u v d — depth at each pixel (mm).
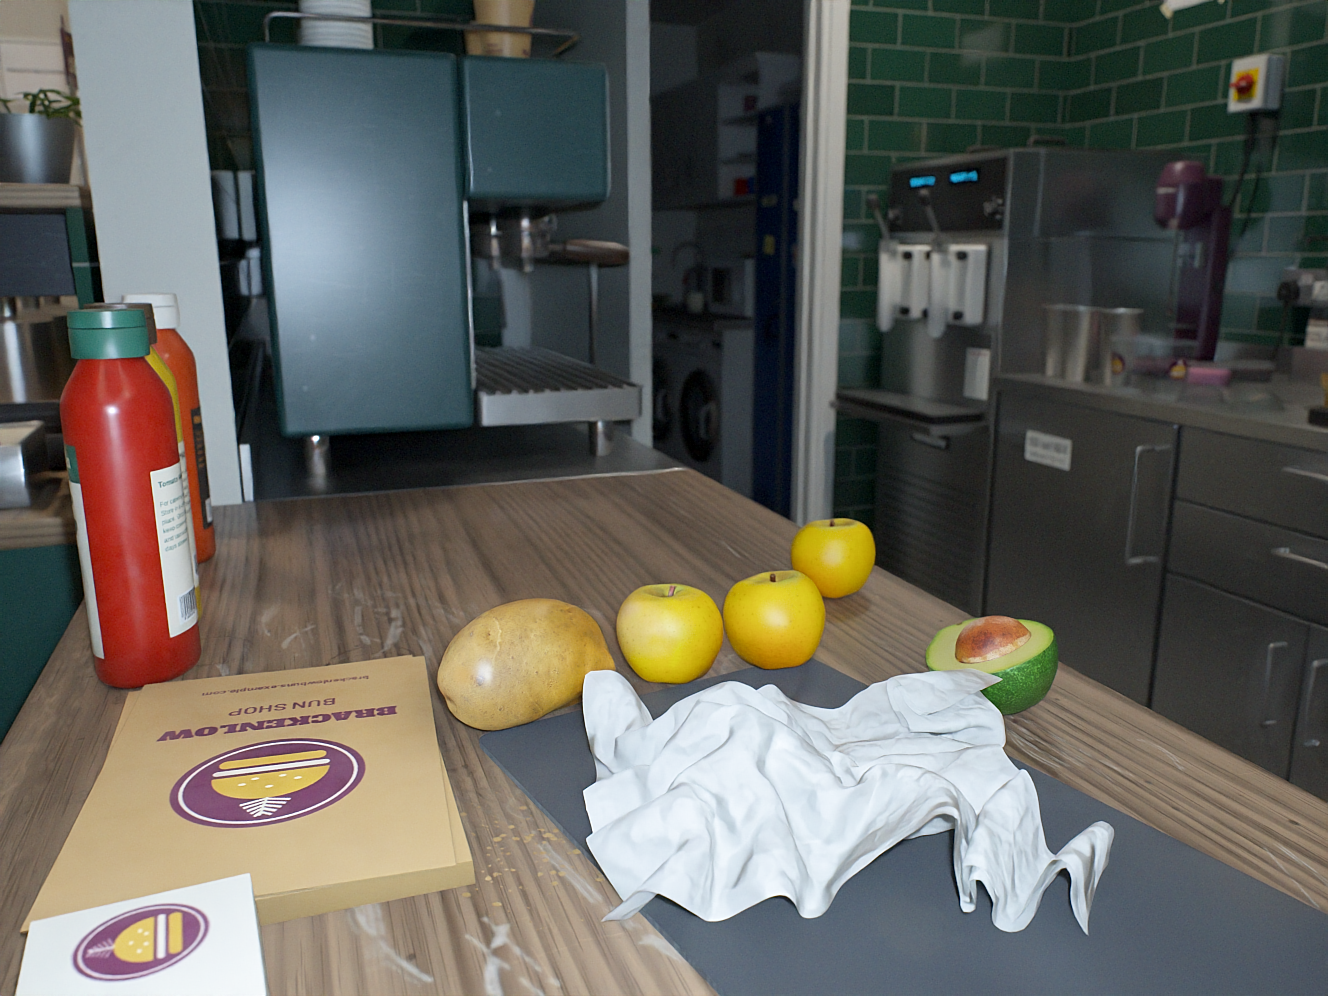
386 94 1325
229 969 390
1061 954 442
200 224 1189
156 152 1159
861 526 905
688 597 713
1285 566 1979
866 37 3093
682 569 995
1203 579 2162
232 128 2080
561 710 690
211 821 527
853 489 3415
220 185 1411
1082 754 627
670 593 728
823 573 889
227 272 1395
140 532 701
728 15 5754
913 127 3207
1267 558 2014
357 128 1322
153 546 709
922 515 3158
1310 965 435
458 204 1384
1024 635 667
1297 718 1989
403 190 1356
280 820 527
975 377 2851
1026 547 2676
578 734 646
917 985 424
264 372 2346
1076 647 2532
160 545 713
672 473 1427
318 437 1410
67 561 1223
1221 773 604
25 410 1776
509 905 484
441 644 807
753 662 742
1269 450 1991
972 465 2904
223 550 1064
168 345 962
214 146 1344
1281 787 588
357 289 1364
